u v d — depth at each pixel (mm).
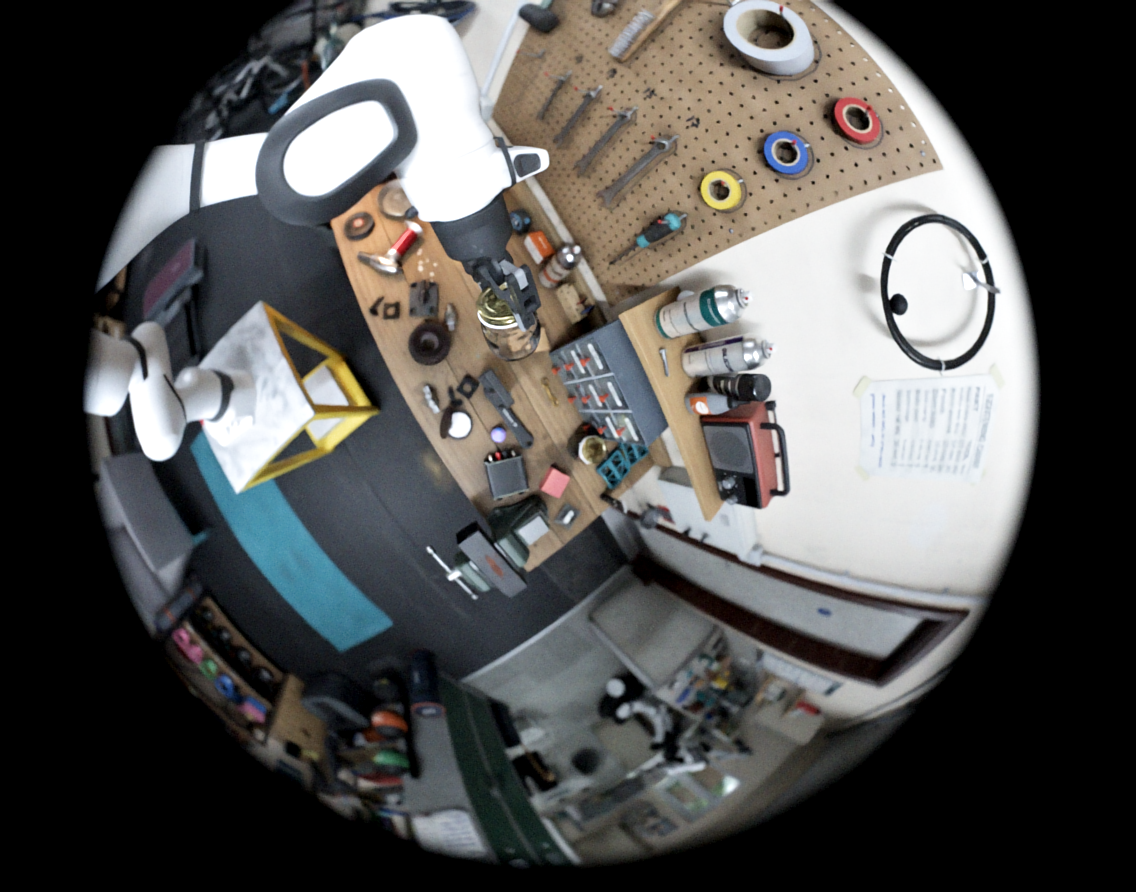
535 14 187
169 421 126
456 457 641
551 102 409
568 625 1695
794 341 371
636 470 877
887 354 225
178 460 545
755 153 233
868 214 161
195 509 583
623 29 183
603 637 1536
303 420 495
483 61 426
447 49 70
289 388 479
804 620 669
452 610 1356
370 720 746
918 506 195
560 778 692
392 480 1300
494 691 1371
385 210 549
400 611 1210
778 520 563
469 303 671
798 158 180
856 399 300
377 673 1014
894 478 250
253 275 895
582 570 1762
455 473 637
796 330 359
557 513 749
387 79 67
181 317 518
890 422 246
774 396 455
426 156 133
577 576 1743
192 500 579
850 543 364
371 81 62
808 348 352
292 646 755
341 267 1190
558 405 760
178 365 528
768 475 434
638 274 592
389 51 52
